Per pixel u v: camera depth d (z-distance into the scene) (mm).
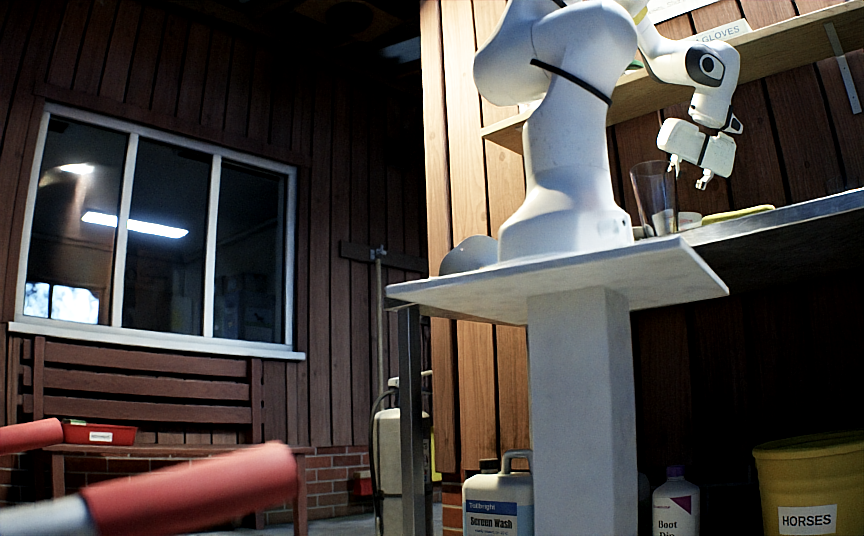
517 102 895
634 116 1664
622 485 690
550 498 704
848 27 1128
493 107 2052
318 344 3655
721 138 1284
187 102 3283
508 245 707
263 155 3601
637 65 1548
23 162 2555
